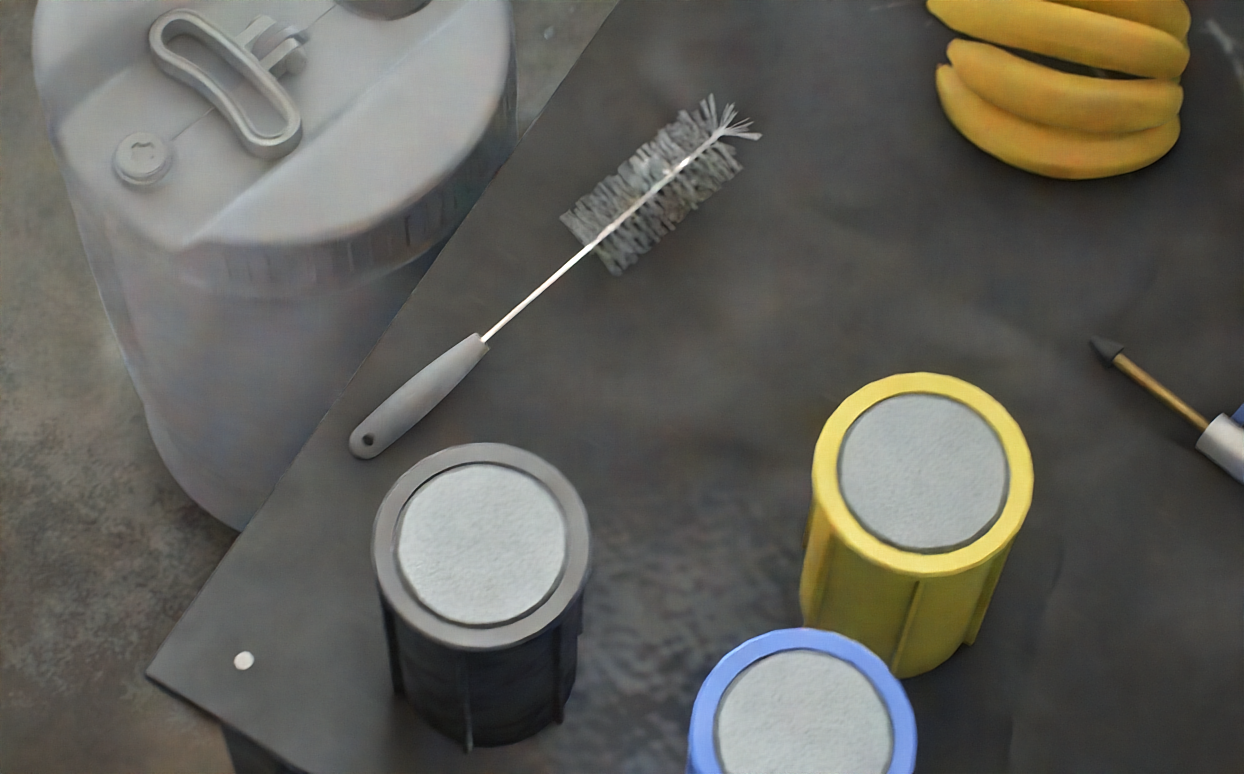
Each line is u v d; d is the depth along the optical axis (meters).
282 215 2.215
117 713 2.754
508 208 2.066
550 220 2.063
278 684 1.934
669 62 2.111
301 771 1.915
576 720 1.928
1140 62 2.030
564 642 1.817
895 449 1.773
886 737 1.706
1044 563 1.973
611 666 1.942
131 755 2.739
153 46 2.277
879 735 1.707
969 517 1.757
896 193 2.075
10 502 2.832
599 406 2.011
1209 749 1.927
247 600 1.955
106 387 2.878
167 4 2.301
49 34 2.269
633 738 1.924
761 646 1.726
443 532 1.749
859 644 1.729
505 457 1.768
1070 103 2.026
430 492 1.758
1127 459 2.002
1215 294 2.049
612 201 2.008
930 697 1.937
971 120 2.066
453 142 2.240
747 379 2.020
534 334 2.030
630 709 1.931
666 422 2.007
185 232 2.249
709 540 1.976
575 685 1.937
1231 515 1.988
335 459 1.994
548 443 2.000
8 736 2.744
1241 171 2.085
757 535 1.978
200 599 1.955
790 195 2.073
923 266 2.054
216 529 2.825
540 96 3.004
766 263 2.053
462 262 2.050
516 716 1.872
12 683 2.763
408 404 1.987
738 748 1.702
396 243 2.262
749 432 2.005
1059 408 2.015
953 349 2.030
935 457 1.771
